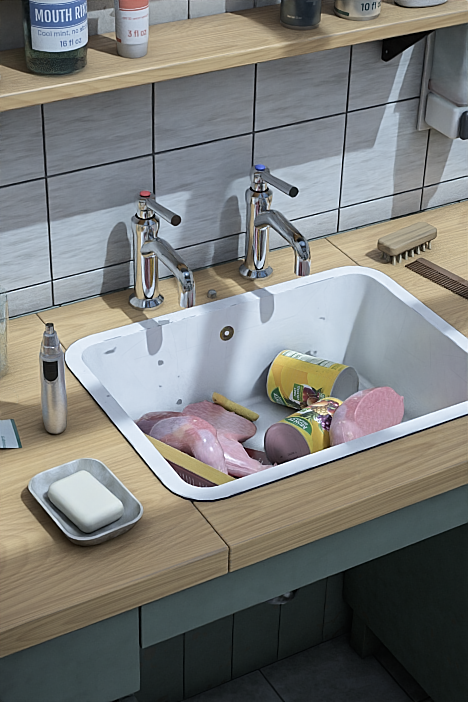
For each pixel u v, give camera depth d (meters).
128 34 1.547
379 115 1.918
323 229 1.972
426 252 1.949
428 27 1.720
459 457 1.551
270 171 1.869
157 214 1.808
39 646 1.373
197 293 1.837
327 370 1.811
